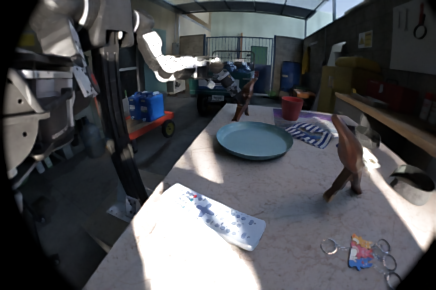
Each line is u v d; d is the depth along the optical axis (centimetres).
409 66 72.3
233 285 13.3
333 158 41.9
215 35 791.1
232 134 54.9
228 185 32.5
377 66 111.4
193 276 14.1
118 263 13.0
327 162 40.1
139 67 344.4
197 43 492.2
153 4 311.9
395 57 87.2
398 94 70.1
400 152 83.4
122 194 49.6
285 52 458.1
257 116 76.0
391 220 18.1
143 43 41.8
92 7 20.8
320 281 12.4
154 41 43.6
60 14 13.9
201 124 268.4
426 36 50.2
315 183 32.4
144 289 10.9
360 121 84.7
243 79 236.8
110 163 144.9
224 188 31.6
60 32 14.2
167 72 45.7
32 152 6.1
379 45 109.5
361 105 81.2
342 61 143.9
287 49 453.3
